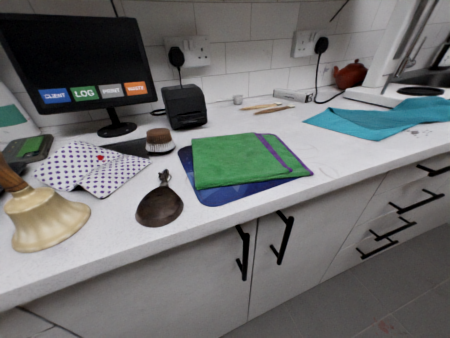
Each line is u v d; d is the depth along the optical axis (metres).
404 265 1.067
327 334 0.835
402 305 0.918
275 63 0.742
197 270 0.386
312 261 0.641
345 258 0.782
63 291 0.275
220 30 0.612
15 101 0.483
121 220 0.258
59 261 0.213
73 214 0.249
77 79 0.431
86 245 0.228
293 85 0.828
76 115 0.596
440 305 0.917
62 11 0.475
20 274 0.204
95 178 0.304
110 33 0.430
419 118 0.486
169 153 0.411
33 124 0.519
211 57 0.646
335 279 1.015
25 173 0.369
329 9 0.708
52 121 0.583
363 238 0.713
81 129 0.558
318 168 0.338
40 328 0.301
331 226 0.527
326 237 0.561
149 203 0.260
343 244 0.664
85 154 0.358
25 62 0.399
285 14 0.660
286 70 0.776
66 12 0.478
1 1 0.439
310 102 0.684
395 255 1.114
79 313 0.317
